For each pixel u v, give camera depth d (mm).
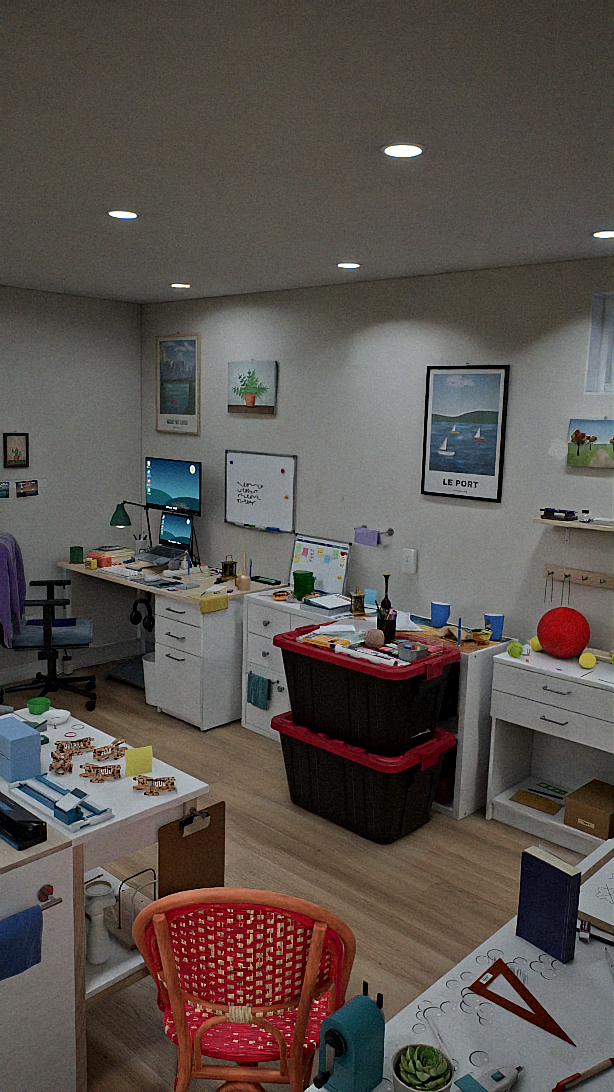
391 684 3242
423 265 3784
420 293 4074
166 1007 1850
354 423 4433
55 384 5200
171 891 2229
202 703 4503
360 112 1870
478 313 3868
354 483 4472
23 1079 1894
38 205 2856
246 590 4646
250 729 4587
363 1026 1225
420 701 3391
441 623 3930
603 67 1589
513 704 3488
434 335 4042
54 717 2676
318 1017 1829
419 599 4254
